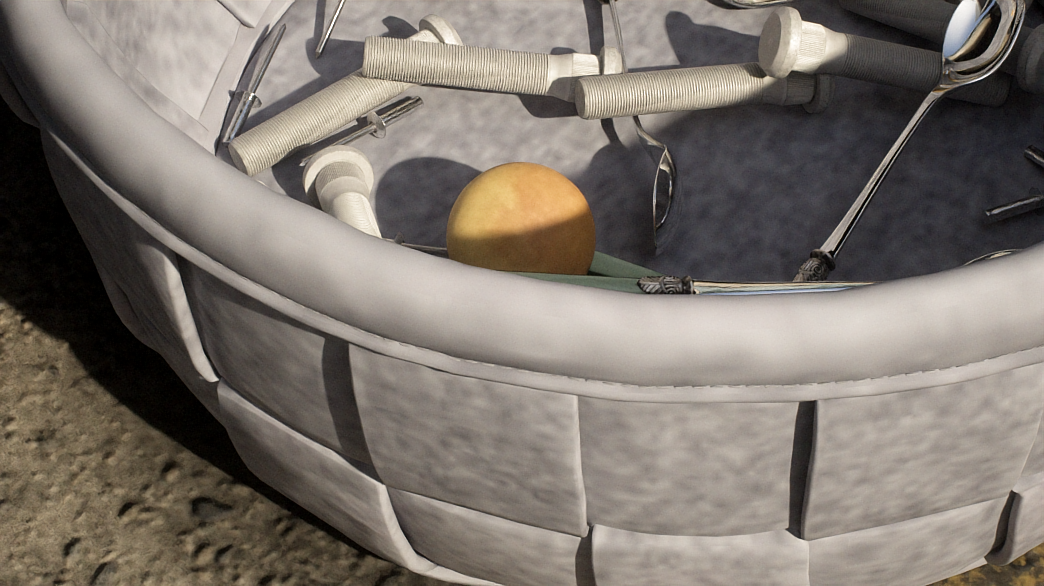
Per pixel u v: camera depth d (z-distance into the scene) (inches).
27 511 35.69
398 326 28.39
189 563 35.07
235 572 34.96
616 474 29.92
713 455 29.44
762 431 29.08
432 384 29.14
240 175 29.01
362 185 37.75
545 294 27.82
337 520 33.67
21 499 35.82
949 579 34.49
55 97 30.27
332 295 28.54
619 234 38.10
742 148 39.05
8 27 30.92
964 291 27.74
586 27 40.74
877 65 38.40
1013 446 29.89
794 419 29.00
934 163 38.73
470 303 27.92
